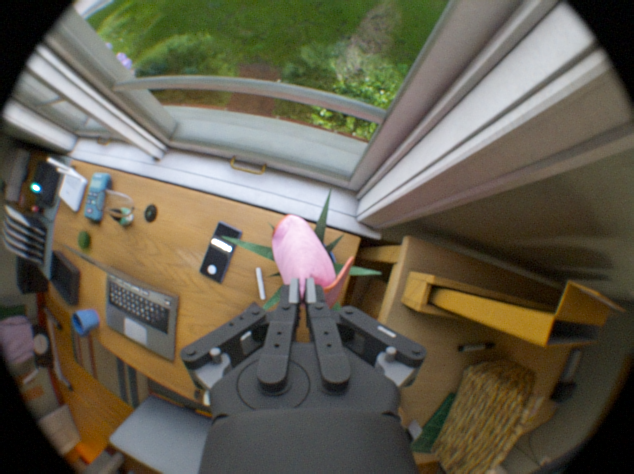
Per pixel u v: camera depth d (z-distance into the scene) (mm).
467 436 334
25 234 430
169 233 571
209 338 103
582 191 121
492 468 196
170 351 533
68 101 209
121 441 380
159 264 564
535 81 71
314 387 82
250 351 121
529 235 303
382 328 118
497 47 92
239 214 585
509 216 272
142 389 1180
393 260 553
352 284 1325
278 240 392
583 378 414
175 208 577
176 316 553
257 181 643
